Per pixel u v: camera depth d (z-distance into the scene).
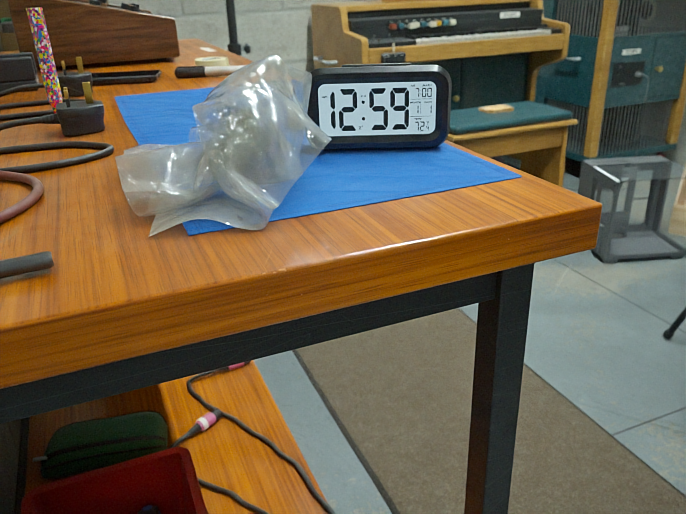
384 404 1.654
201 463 1.201
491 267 0.422
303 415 1.632
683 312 1.845
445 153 0.569
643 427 1.551
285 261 0.368
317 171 0.529
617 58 3.039
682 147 3.482
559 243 0.439
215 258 0.375
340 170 0.530
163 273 0.358
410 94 0.560
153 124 0.718
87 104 0.685
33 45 1.142
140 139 0.653
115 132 0.690
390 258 0.386
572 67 3.196
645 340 1.907
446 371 1.782
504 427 0.538
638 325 1.987
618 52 3.028
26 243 0.405
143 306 0.333
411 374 1.773
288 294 0.366
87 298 0.333
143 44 1.214
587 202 0.444
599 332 1.956
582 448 1.483
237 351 0.411
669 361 1.804
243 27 2.790
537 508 1.323
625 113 3.212
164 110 0.791
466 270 0.414
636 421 1.572
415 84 0.556
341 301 0.383
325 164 0.548
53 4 1.130
